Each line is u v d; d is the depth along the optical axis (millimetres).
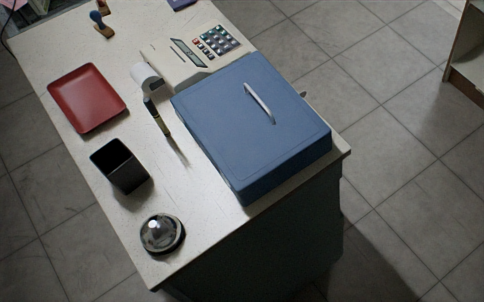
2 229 1905
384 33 2459
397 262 1806
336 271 1791
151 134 1040
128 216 935
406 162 2042
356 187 1981
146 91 1064
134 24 1226
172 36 1145
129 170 914
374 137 2114
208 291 1089
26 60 1164
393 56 2372
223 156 913
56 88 1105
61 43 1194
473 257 1812
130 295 1755
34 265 1823
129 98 1095
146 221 881
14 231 1899
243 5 2591
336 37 2449
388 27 2482
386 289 1752
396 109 2195
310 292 1750
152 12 1249
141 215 936
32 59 1166
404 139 2105
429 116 2170
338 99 2232
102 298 1751
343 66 2342
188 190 964
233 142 929
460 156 2053
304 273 1545
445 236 1859
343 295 1743
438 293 1741
